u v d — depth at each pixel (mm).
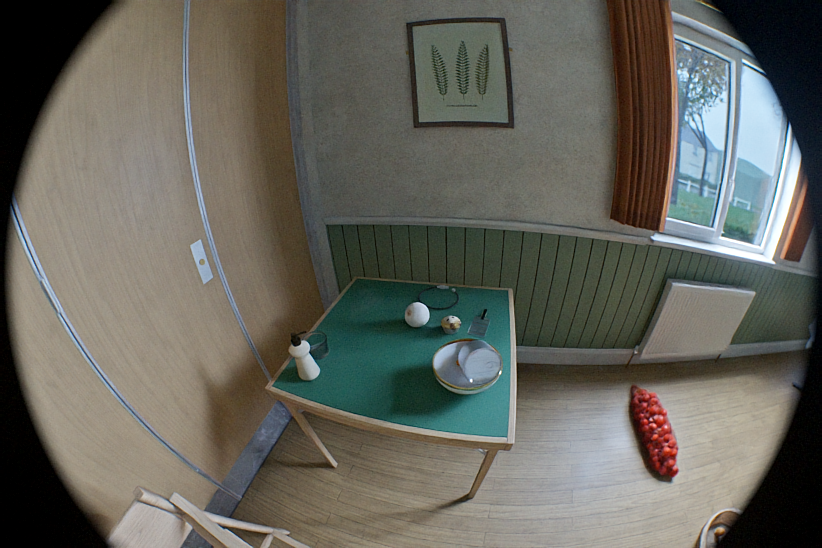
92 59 193
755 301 869
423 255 1503
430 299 1171
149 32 309
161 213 602
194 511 289
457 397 723
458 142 1173
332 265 1693
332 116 1240
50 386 204
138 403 484
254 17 674
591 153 1005
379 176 1354
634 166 883
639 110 752
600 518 657
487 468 714
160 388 586
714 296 956
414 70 1019
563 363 1594
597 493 779
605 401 1255
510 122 1042
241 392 993
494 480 997
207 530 271
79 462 215
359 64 1066
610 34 628
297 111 1160
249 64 780
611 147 952
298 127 1202
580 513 719
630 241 1117
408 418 671
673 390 1128
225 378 909
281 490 942
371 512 888
